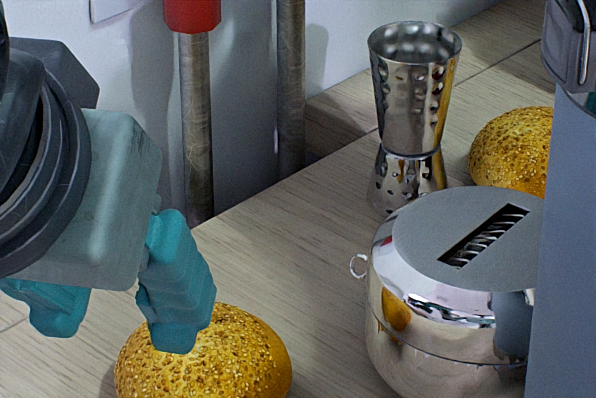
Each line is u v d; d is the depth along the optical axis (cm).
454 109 91.6
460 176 85.6
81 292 60.3
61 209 46.5
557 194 53.8
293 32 84.4
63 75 49.7
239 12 86.1
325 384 71.2
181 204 88.6
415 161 80.9
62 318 59.7
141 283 56.6
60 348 73.4
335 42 93.0
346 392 70.8
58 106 47.3
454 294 65.8
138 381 67.4
